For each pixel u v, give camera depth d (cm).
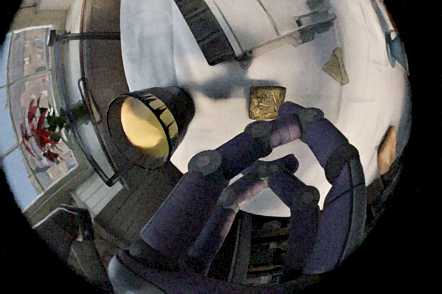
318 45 12.8
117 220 46.3
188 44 17.9
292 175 7.7
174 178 120.1
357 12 6.4
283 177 7.9
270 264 45.1
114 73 63.5
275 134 7.4
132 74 21.6
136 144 15.0
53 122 28.8
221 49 13.2
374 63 8.0
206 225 6.6
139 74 21.2
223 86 18.5
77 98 51.6
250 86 17.5
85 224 13.1
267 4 10.8
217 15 12.0
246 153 7.0
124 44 20.3
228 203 7.9
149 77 20.9
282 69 15.7
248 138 7.5
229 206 7.6
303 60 14.4
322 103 15.0
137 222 60.7
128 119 14.1
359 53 9.6
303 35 12.6
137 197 69.3
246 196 8.3
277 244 75.5
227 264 23.5
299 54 14.3
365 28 6.7
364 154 12.9
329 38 11.7
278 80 16.3
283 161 9.3
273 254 112.4
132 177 69.9
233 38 12.4
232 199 8.1
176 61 19.1
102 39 51.7
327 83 13.9
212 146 21.8
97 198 46.7
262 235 146.6
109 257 24.9
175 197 5.2
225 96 18.8
